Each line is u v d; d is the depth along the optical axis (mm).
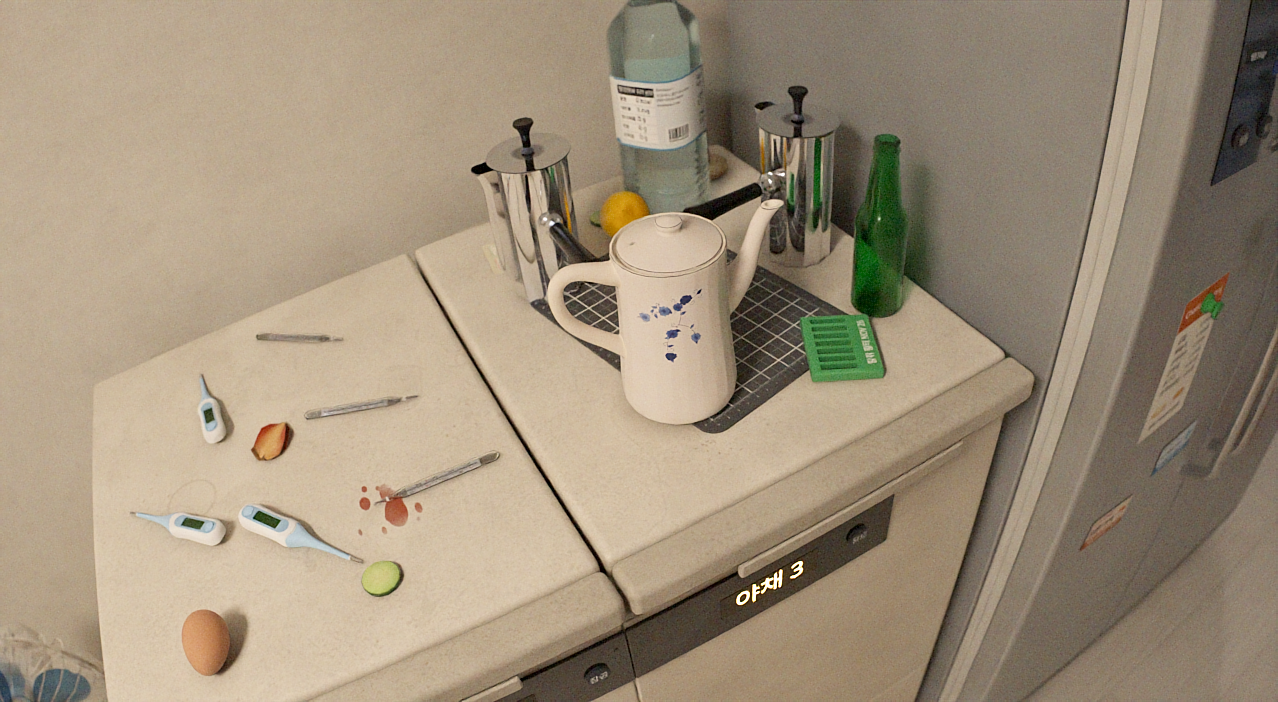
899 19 843
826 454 759
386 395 849
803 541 737
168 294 984
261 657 616
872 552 892
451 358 886
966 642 1201
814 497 717
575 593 659
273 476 770
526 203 854
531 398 832
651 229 711
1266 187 742
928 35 815
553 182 855
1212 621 1537
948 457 795
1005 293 870
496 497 739
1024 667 1215
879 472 740
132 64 806
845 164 1039
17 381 908
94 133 821
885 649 1091
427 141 1073
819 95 1027
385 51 974
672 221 697
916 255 984
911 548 941
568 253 823
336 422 823
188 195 933
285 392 863
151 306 978
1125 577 1275
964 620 1175
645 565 676
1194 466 1074
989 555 1066
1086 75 660
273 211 1009
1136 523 1108
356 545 704
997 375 810
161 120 863
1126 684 1467
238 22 853
